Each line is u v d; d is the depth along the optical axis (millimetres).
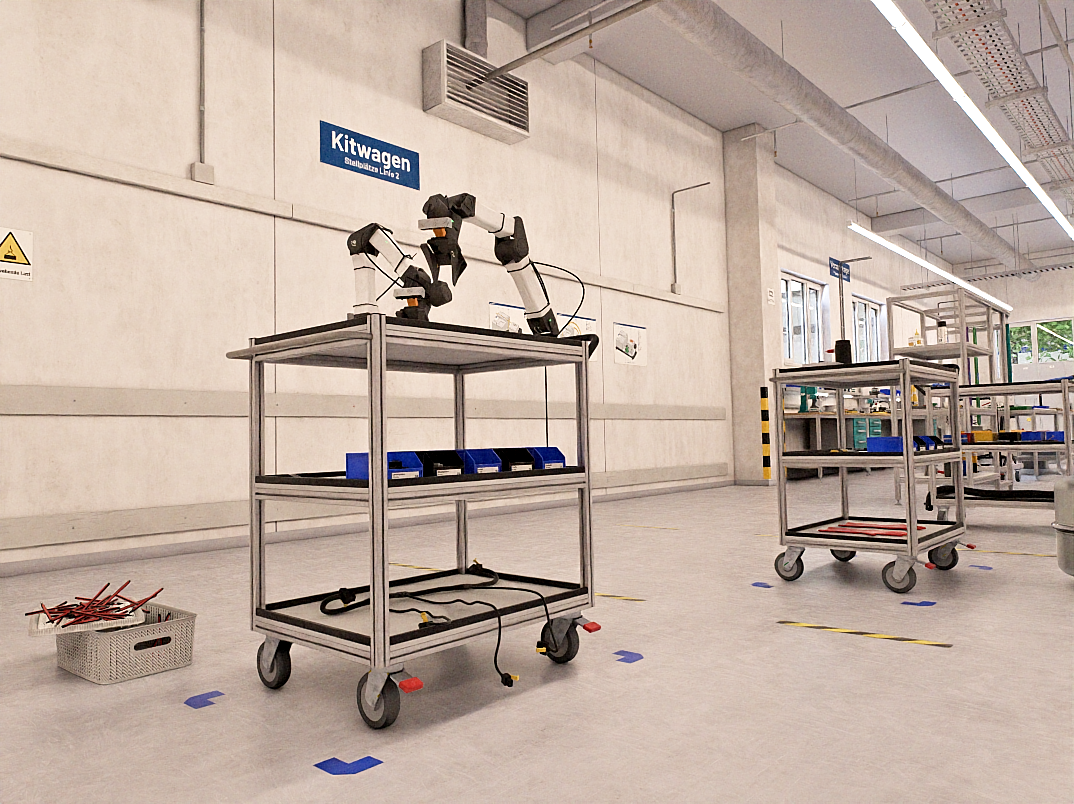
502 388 6665
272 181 5132
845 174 11624
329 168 5468
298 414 5167
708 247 9487
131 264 4440
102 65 4376
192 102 4754
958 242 16005
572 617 2163
